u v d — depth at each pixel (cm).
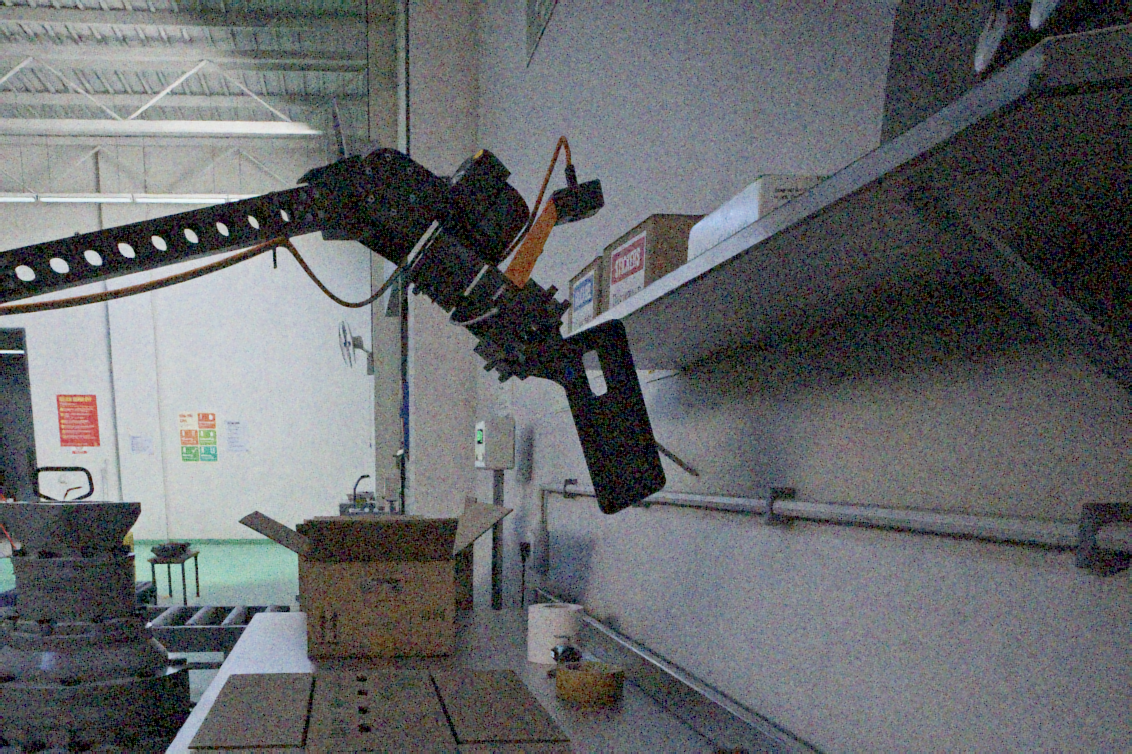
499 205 92.1
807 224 65.8
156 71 1320.0
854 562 109.7
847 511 105.3
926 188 55.0
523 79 302.1
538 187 282.7
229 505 1719.8
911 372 98.0
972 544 88.9
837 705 114.1
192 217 84.3
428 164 408.8
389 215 88.4
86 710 189.6
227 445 1698.7
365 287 1658.0
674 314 104.9
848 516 105.2
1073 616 76.6
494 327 91.7
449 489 436.5
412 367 436.0
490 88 368.8
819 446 117.4
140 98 1393.1
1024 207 62.3
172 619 306.3
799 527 122.9
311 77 1343.0
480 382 412.1
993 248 55.9
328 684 168.5
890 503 102.3
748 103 135.8
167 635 284.7
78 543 193.5
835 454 113.6
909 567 99.0
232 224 88.3
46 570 192.4
